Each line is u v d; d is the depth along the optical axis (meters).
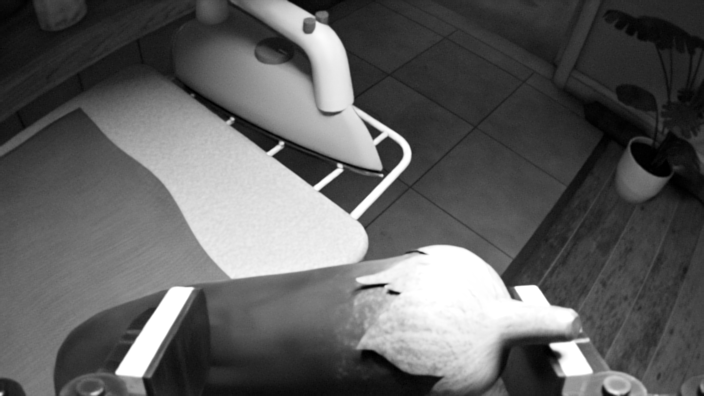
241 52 0.526
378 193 0.522
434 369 0.087
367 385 0.096
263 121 0.542
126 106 0.544
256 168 0.504
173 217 0.459
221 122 0.540
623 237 1.602
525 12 2.433
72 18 0.599
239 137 0.528
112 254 0.429
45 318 0.384
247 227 0.461
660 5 1.536
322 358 0.100
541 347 0.090
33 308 0.388
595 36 1.817
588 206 1.672
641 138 1.654
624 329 1.388
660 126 1.819
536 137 1.857
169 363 0.091
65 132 0.513
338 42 0.464
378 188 0.524
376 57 2.063
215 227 0.458
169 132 0.525
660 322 1.406
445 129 1.835
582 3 1.810
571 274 1.497
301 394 0.106
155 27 0.647
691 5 1.432
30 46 0.560
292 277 0.119
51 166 0.483
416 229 1.556
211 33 0.543
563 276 1.491
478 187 1.680
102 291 0.407
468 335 0.087
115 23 0.593
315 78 0.480
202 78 0.556
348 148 0.517
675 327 1.396
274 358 0.107
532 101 1.986
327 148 0.526
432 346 0.086
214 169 0.499
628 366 1.313
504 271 1.486
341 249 0.455
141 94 0.558
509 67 2.113
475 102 1.945
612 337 1.370
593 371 0.087
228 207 0.472
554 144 1.844
